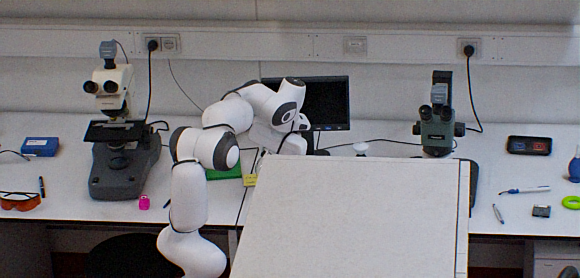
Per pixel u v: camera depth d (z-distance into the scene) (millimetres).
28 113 5372
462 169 2815
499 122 5157
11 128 5271
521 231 4511
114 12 5133
